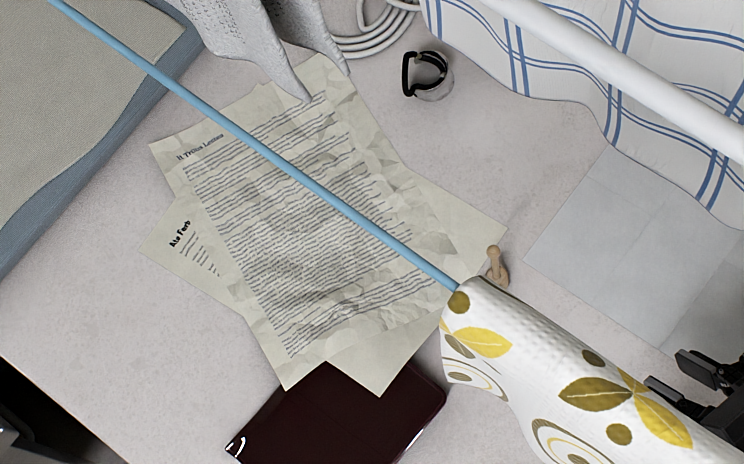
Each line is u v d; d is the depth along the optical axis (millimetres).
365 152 1245
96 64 1284
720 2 539
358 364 1150
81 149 1257
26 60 1296
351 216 452
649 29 583
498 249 1086
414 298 1188
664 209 1188
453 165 1230
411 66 1268
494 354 436
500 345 431
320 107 1267
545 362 424
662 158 740
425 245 1208
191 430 1186
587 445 440
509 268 1191
